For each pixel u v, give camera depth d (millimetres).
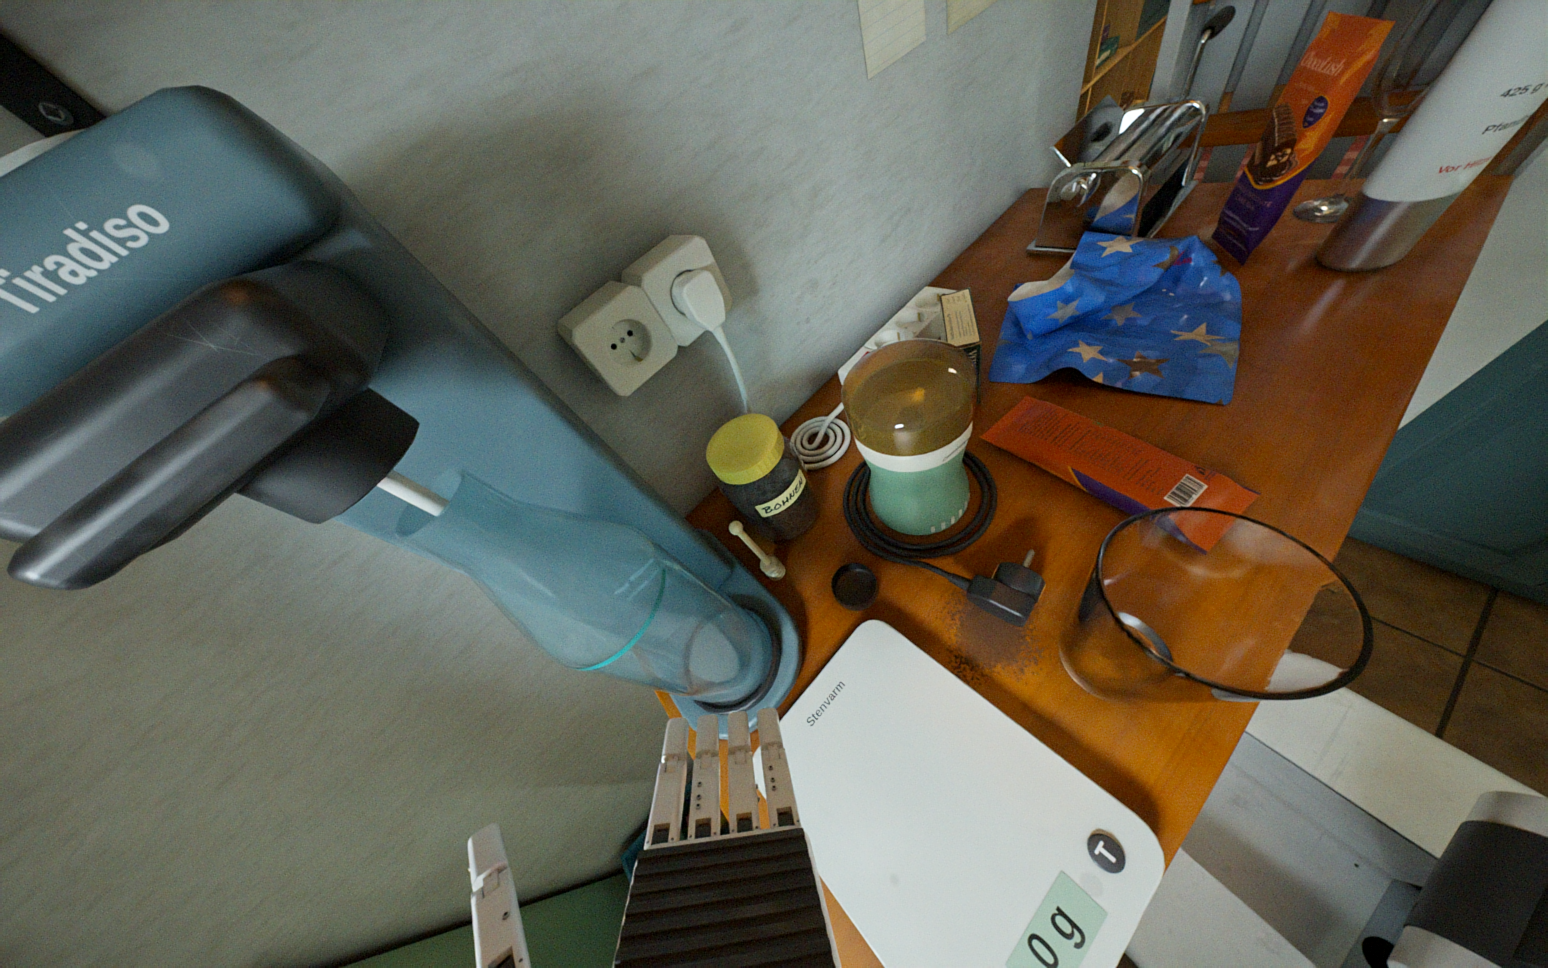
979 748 256
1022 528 346
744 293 419
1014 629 303
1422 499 703
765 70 326
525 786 567
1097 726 252
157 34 160
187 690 270
